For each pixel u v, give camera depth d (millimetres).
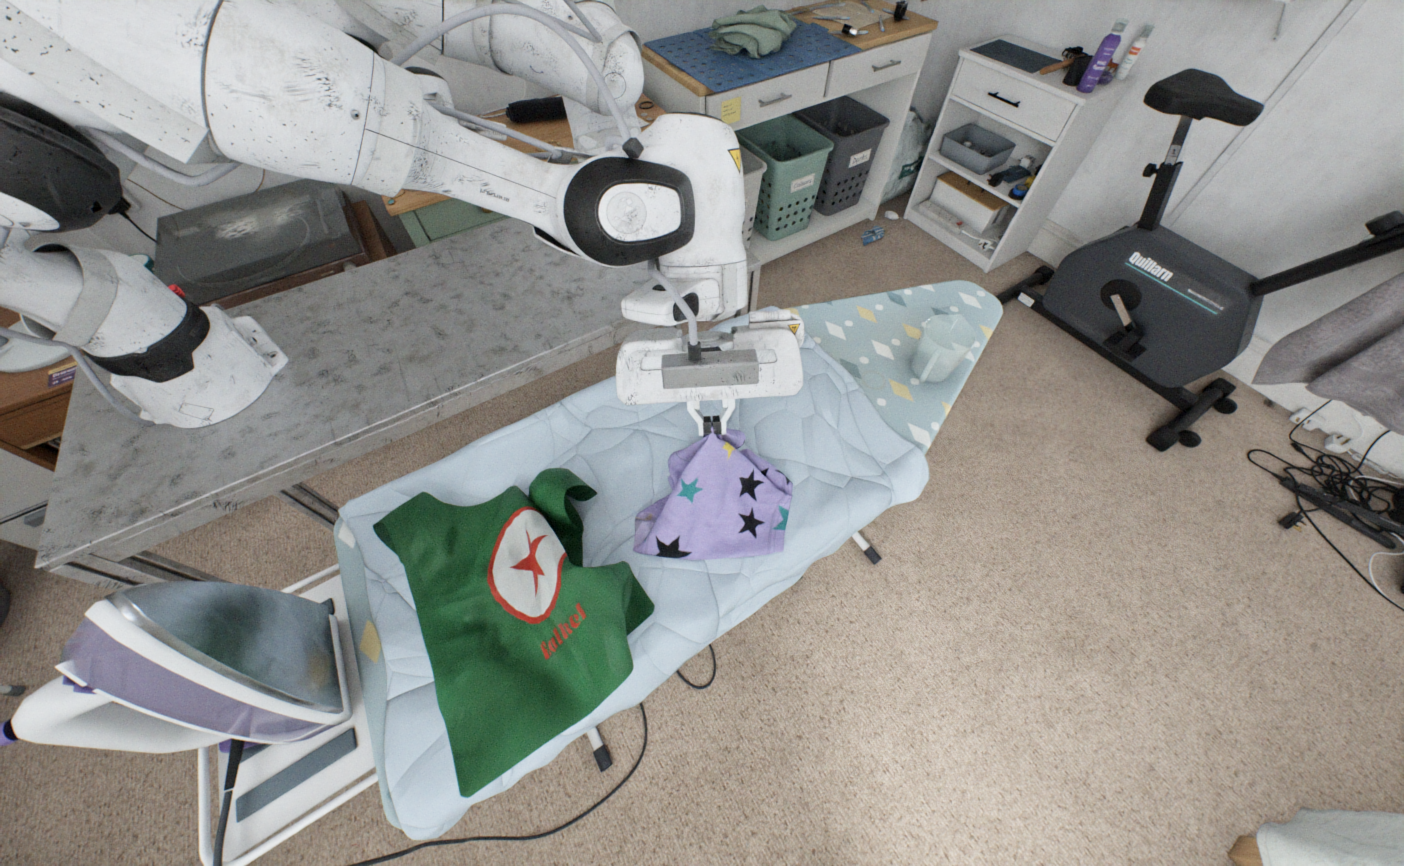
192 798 1153
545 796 1153
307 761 516
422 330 834
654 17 1704
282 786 503
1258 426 1764
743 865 1082
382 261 944
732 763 1189
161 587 377
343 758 520
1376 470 1658
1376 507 1578
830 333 856
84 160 320
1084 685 1285
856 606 1403
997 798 1149
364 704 531
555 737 513
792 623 1377
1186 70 1450
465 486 682
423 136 407
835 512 650
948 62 2319
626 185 401
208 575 790
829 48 1676
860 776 1174
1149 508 1578
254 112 304
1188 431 1681
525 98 1652
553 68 646
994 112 1938
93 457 688
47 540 617
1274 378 1353
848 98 2279
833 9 1914
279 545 1514
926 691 1278
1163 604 1404
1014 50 1920
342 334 829
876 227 2446
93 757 1200
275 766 516
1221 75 1603
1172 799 1147
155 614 362
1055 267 2289
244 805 495
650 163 417
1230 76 1588
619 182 398
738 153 455
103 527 627
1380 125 1388
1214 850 1094
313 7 588
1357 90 1396
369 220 1494
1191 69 1454
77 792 1160
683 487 590
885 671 1305
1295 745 1207
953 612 1393
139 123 293
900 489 680
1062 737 1218
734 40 1586
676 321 451
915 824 1122
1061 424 1772
